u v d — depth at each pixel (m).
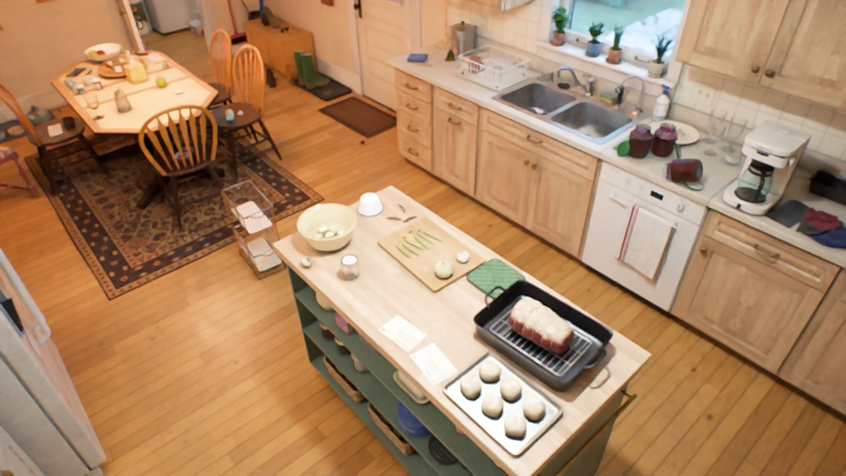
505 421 1.684
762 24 2.402
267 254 3.700
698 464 2.547
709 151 2.965
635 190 2.950
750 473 2.506
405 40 4.840
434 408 2.108
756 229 2.539
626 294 3.414
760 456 2.568
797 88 2.399
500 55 3.876
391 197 2.699
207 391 2.930
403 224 2.528
